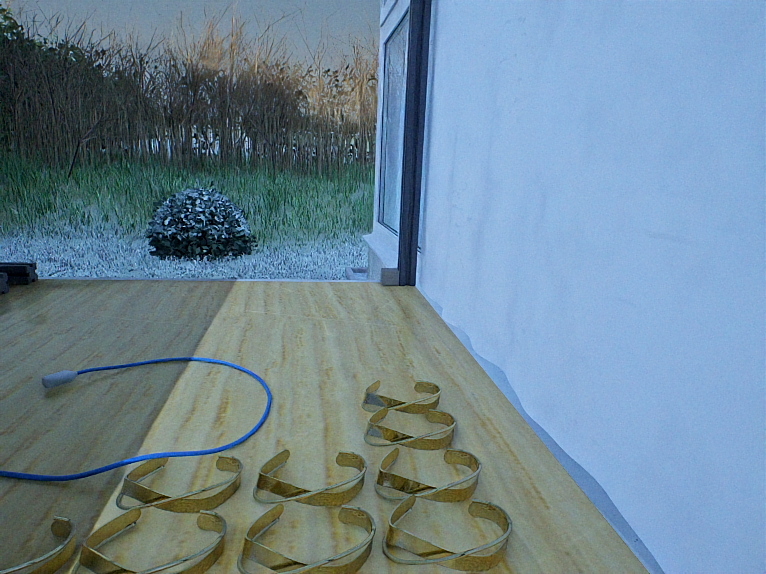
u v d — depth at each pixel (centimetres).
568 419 36.1
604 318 32.1
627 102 29.5
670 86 26.2
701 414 23.4
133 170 680.3
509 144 48.0
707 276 23.4
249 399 42.7
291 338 58.1
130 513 26.9
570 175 35.7
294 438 36.9
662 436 26.3
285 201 651.1
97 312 64.8
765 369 19.6
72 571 23.9
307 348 55.1
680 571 24.3
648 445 27.5
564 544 27.4
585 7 33.8
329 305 72.6
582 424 34.5
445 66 70.5
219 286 81.0
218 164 699.9
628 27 29.3
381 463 32.3
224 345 55.0
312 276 412.0
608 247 31.5
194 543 26.3
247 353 53.0
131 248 502.6
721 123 22.7
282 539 26.9
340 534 27.4
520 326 45.4
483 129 56.3
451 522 28.7
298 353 53.5
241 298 74.4
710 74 23.4
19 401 40.7
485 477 33.1
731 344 21.5
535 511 29.9
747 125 21.3
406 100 80.9
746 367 20.6
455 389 46.3
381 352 54.8
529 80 44.6
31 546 25.7
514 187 47.7
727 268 22.1
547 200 39.2
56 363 48.4
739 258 21.3
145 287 78.5
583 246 34.0
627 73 29.5
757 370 20.0
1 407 39.6
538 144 42.4
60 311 64.6
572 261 35.4
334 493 29.4
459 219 62.5
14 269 76.2
